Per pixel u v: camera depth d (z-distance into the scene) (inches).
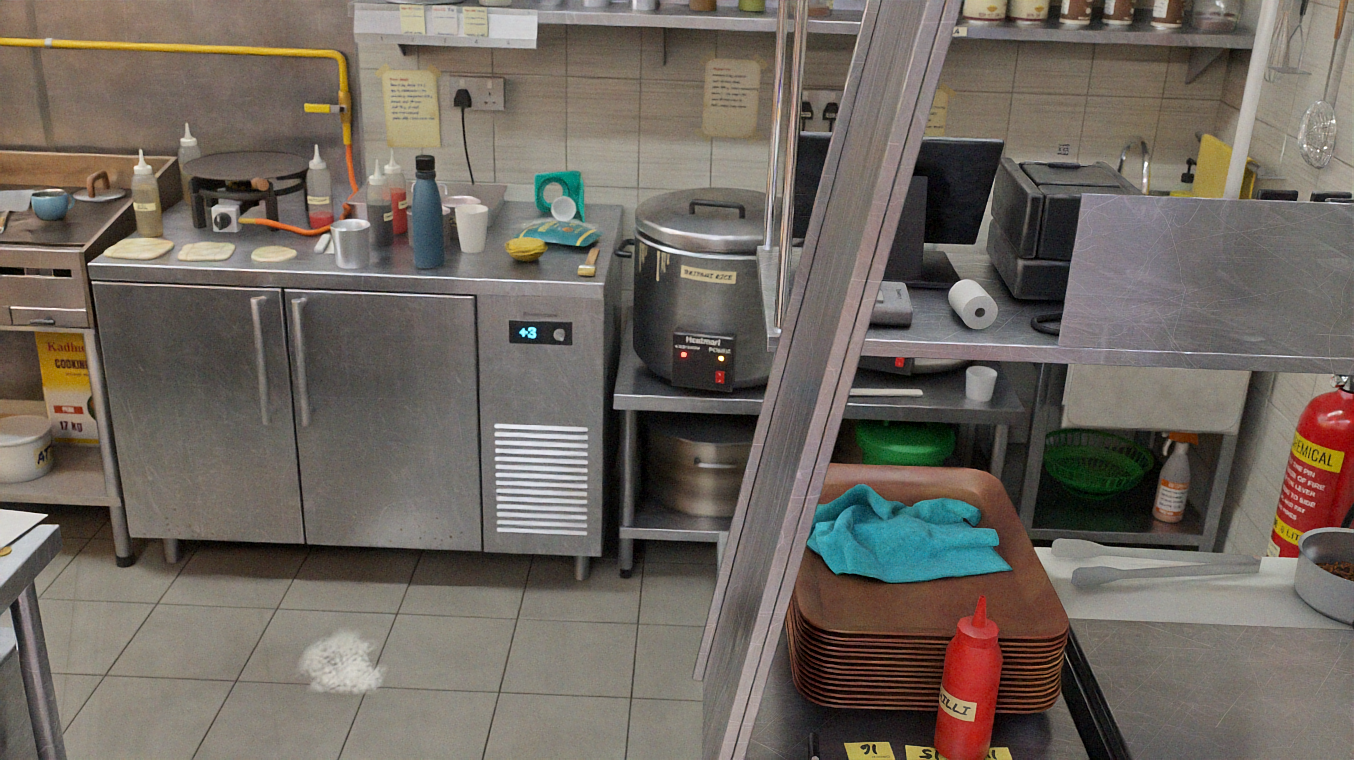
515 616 126.14
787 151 52.35
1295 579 68.37
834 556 61.40
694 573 134.67
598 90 137.02
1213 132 136.99
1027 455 126.82
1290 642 61.83
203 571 131.94
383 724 110.25
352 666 117.55
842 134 49.69
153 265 117.16
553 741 108.88
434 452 123.61
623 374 127.62
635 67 135.99
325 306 118.17
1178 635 62.08
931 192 62.40
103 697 112.42
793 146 52.19
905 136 37.85
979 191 62.22
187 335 119.64
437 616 125.74
